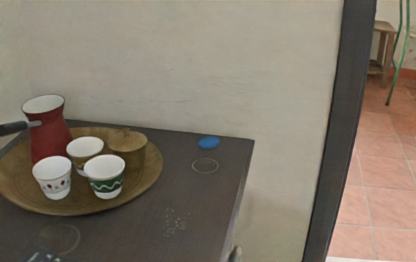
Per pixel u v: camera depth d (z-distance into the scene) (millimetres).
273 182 811
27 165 646
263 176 809
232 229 525
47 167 580
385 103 2229
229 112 756
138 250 482
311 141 746
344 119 694
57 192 553
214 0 657
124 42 733
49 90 827
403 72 2652
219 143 723
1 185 573
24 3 736
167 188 601
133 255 474
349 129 703
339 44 639
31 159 645
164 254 477
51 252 442
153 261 466
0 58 716
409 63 2617
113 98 799
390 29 2267
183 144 719
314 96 701
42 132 618
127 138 624
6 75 744
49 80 814
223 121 768
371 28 617
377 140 1854
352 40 622
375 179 1560
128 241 496
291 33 655
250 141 730
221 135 784
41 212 515
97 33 735
